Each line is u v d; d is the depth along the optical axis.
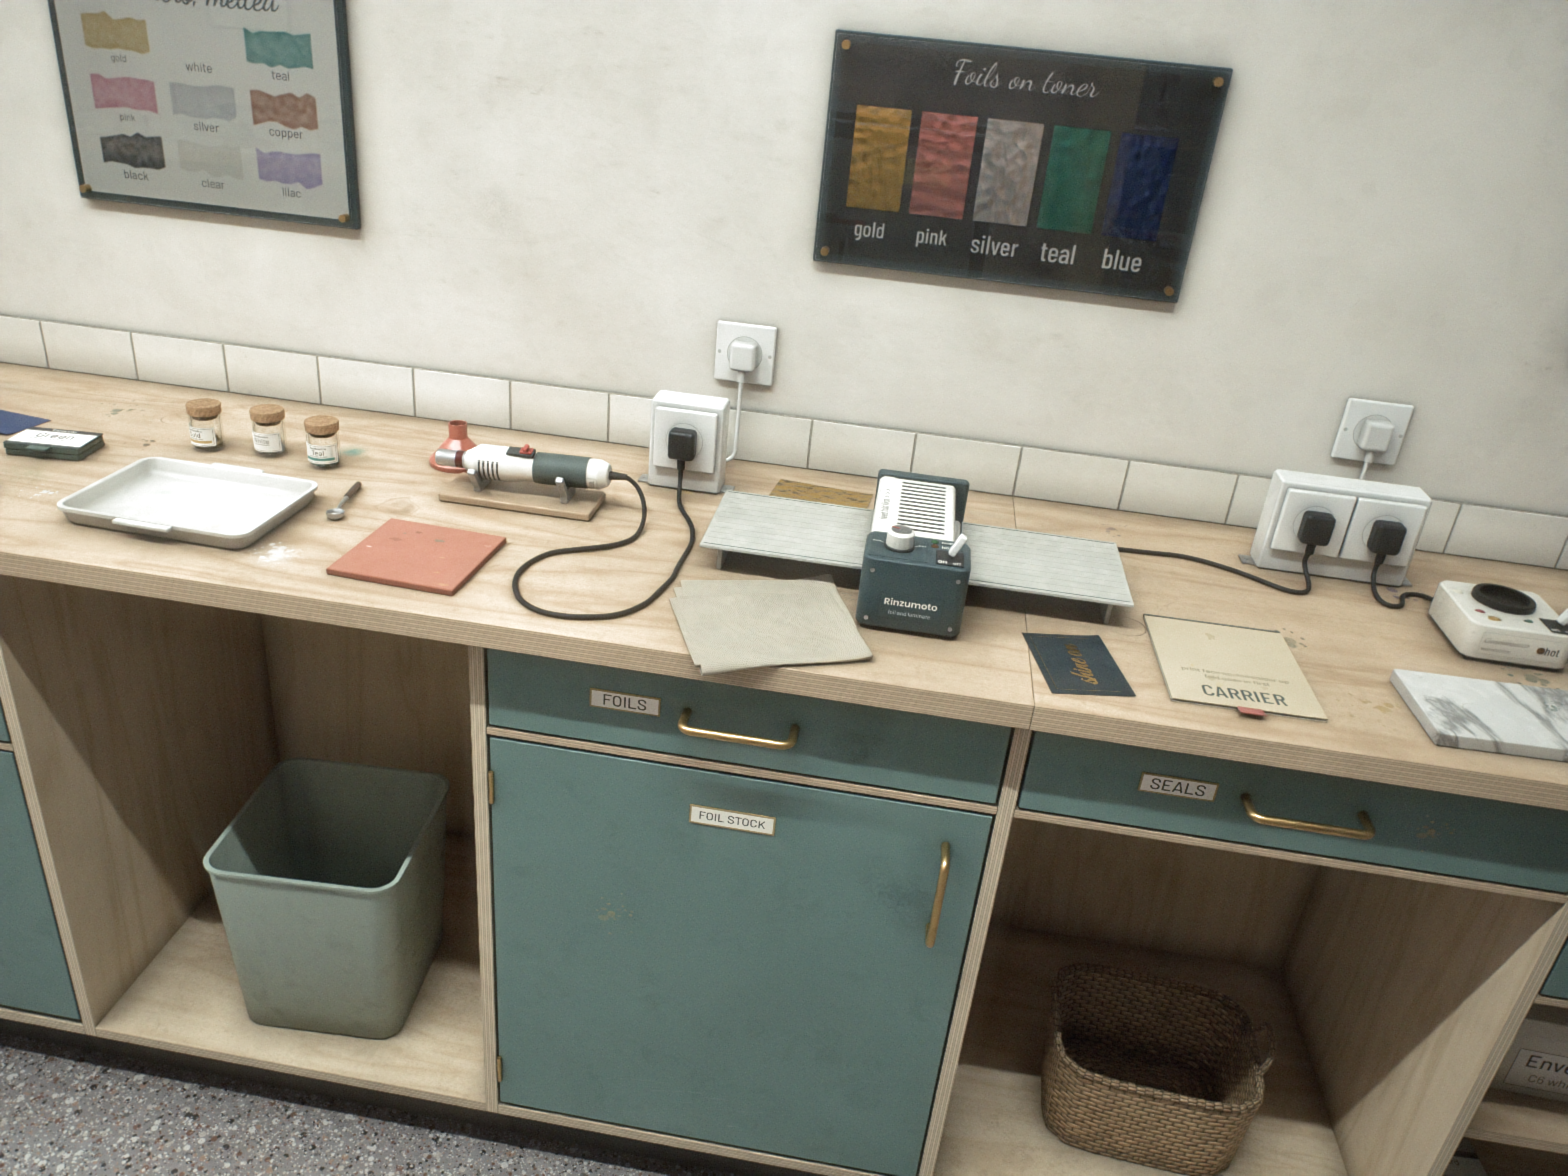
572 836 1.385
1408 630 1.405
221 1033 1.680
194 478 1.483
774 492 1.622
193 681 1.796
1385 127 1.419
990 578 1.346
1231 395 1.586
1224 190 1.476
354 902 1.557
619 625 1.252
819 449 1.697
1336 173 1.449
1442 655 1.354
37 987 1.650
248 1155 1.642
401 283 1.687
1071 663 1.260
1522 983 1.285
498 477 1.495
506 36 1.520
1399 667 1.318
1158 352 1.575
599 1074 1.558
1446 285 1.486
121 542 1.324
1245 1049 1.652
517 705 1.314
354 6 1.530
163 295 1.749
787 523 1.437
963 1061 1.751
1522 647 1.326
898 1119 1.514
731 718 1.280
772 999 1.453
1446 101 1.397
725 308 1.635
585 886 1.417
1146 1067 1.761
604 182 1.583
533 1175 1.653
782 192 1.555
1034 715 1.183
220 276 1.723
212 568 1.288
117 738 1.630
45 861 1.535
